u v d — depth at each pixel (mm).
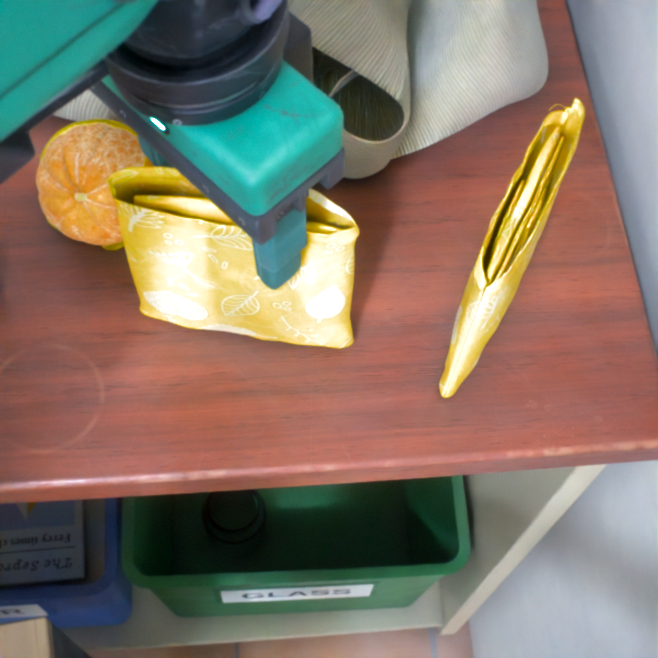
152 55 336
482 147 656
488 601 1187
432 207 633
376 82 576
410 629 1301
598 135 666
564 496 755
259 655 1277
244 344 585
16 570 1187
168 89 336
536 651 982
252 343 586
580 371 588
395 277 610
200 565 1259
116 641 1218
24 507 1221
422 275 611
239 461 554
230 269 507
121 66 336
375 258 615
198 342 585
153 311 579
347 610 1249
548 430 571
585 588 820
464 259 618
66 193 560
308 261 491
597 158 657
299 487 1311
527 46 622
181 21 312
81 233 572
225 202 390
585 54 748
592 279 616
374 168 603
